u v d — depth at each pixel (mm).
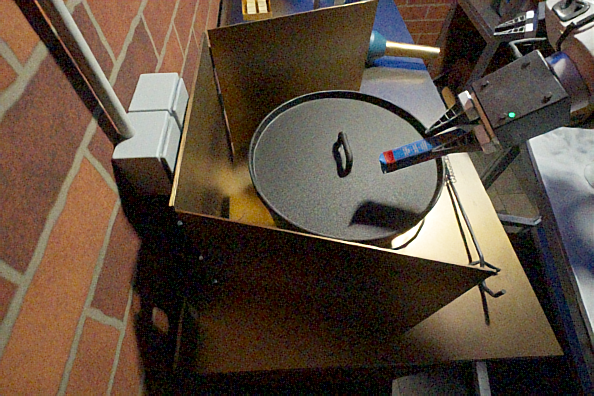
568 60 314
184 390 541
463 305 563
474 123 1847
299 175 521
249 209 681
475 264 581
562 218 854
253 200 694
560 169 946
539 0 1356
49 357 241
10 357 207
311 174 520
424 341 531
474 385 1137
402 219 475
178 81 420
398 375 1021
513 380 1234
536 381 1231
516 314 553
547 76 324
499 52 1892
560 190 904
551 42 377
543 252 1377
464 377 1242
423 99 868
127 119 340
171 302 498
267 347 530
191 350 505
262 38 568
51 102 254
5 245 207
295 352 526
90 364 290
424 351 523
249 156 532
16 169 218
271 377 870
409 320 463
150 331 418
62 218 261
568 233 829
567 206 874
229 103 659
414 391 1219
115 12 363
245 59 590
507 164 1174
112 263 334
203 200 463
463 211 642
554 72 320
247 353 526
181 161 369
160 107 382
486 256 613
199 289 567
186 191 383
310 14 559
